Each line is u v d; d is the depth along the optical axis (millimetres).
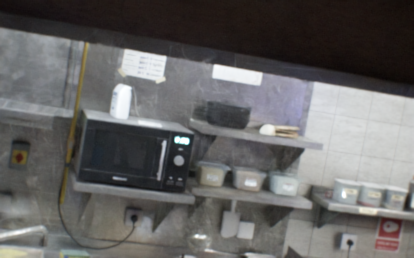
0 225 3444
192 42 1307
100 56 3448
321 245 3866
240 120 3416
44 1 1235
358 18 1378
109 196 3552
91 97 3465
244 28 1327
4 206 3383
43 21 1194
